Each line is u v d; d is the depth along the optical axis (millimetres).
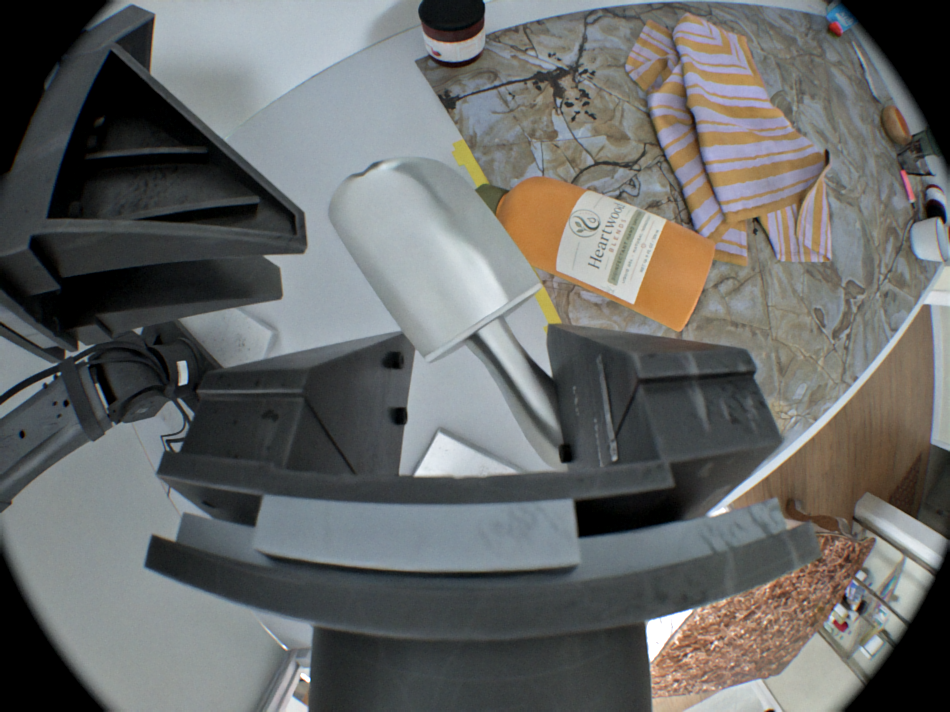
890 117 261
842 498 1271
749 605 716
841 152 322
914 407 1200
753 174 324
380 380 104
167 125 66
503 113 340
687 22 279
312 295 370
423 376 380
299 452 56
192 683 246
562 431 123
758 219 342
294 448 54
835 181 331
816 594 726
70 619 143
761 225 343
